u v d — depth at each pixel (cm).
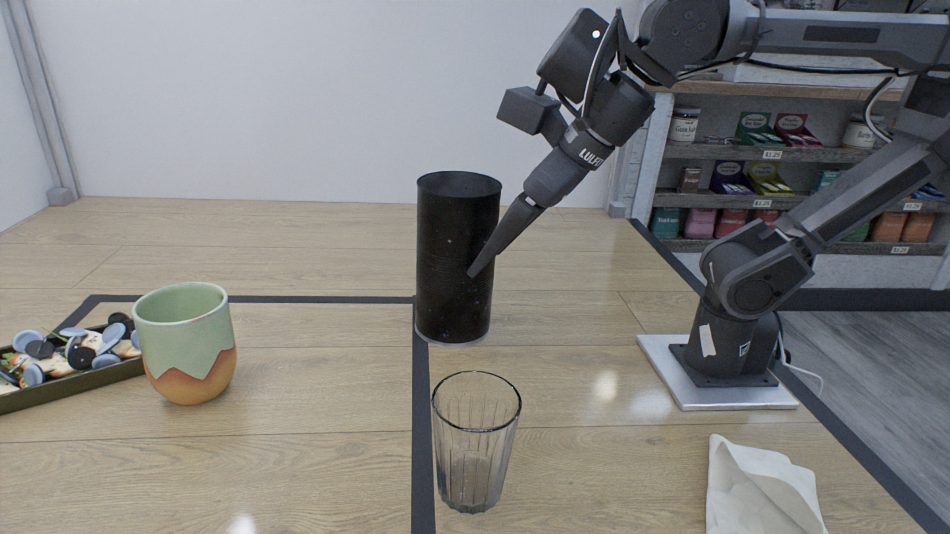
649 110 51.1
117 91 98.0
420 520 44.4
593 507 46.6
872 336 214.7
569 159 53.6
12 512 43.2
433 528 43.8
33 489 45.2
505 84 103.9
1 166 88.7
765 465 47.3
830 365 194.7
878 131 57.0
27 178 94.5
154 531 42.3
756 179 217.4
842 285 226.7
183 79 98.1
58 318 67.6
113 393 56.0
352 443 51.6
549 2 98.3
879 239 223.9
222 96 100.0
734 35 47.2
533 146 109.7
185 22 94.2
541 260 91.2
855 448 55.6
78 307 70.1
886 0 404.1
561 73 49.8
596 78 48.6
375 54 99.3
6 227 89.9
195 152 104.0
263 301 73.9
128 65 96.3
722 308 58.8
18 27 90.3
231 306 72.4
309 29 96.5
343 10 95.7
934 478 149.1
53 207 99.5
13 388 53.4
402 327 70.1
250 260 84.9
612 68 104.5
